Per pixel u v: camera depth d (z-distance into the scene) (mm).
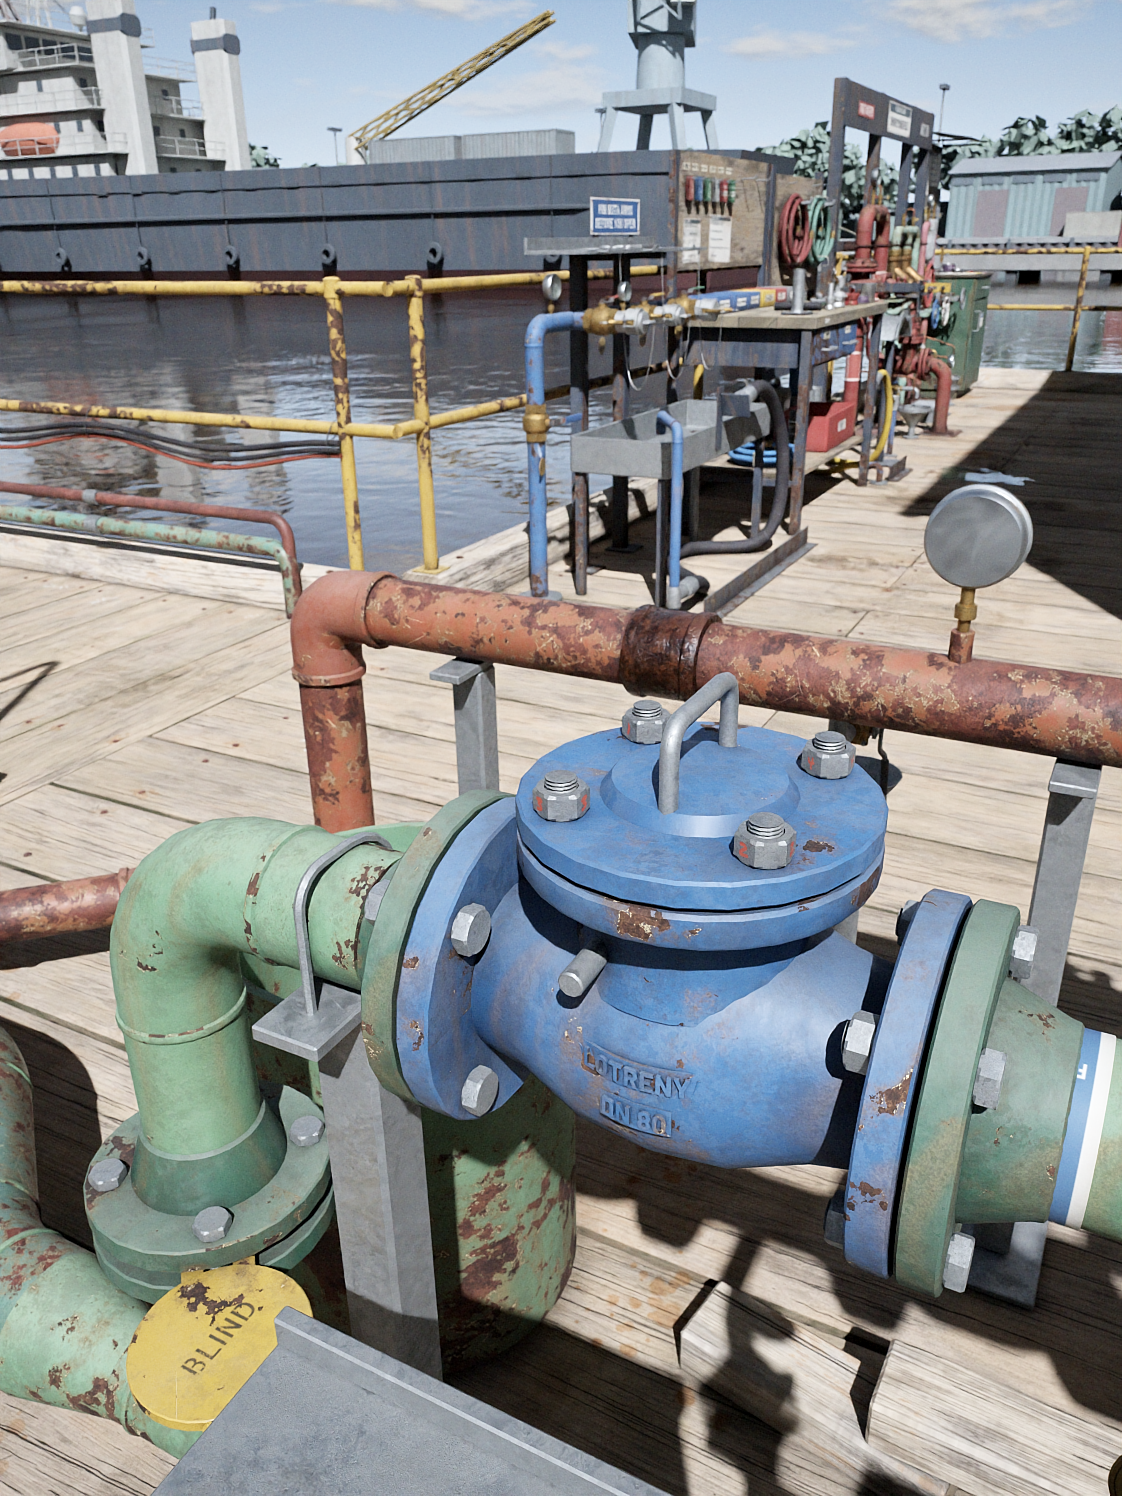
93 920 1919
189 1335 786
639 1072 557
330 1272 1220
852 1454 1158
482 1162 1171
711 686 558
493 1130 1165
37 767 2818
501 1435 574
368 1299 832
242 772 2774
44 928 1899
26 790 2699
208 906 721
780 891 494
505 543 4223
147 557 4211
